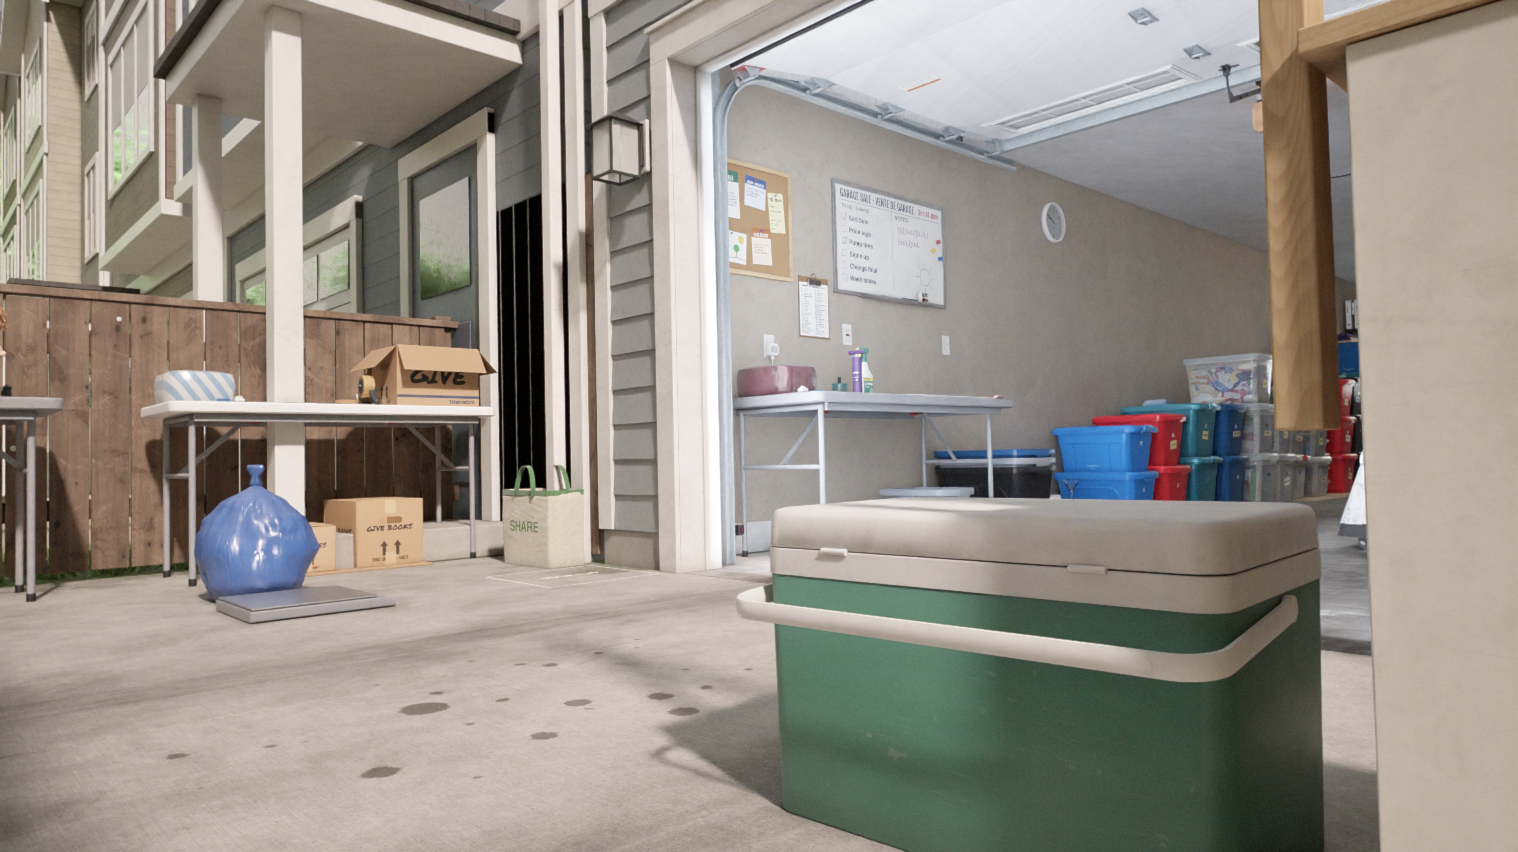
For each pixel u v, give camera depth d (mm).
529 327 4786
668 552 3900
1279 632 943
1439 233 647
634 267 4110
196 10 4535
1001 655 959
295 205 4190
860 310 5243
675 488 3873
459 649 2387
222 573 3226
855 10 3644
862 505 1287
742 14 3584
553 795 1330
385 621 2840
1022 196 6441
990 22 3930
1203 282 8462
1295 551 1032
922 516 1101
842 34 3891
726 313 4155
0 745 1636
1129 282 7477
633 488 4104
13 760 1549
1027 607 1003
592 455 4360
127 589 3744
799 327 4898
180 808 1312
